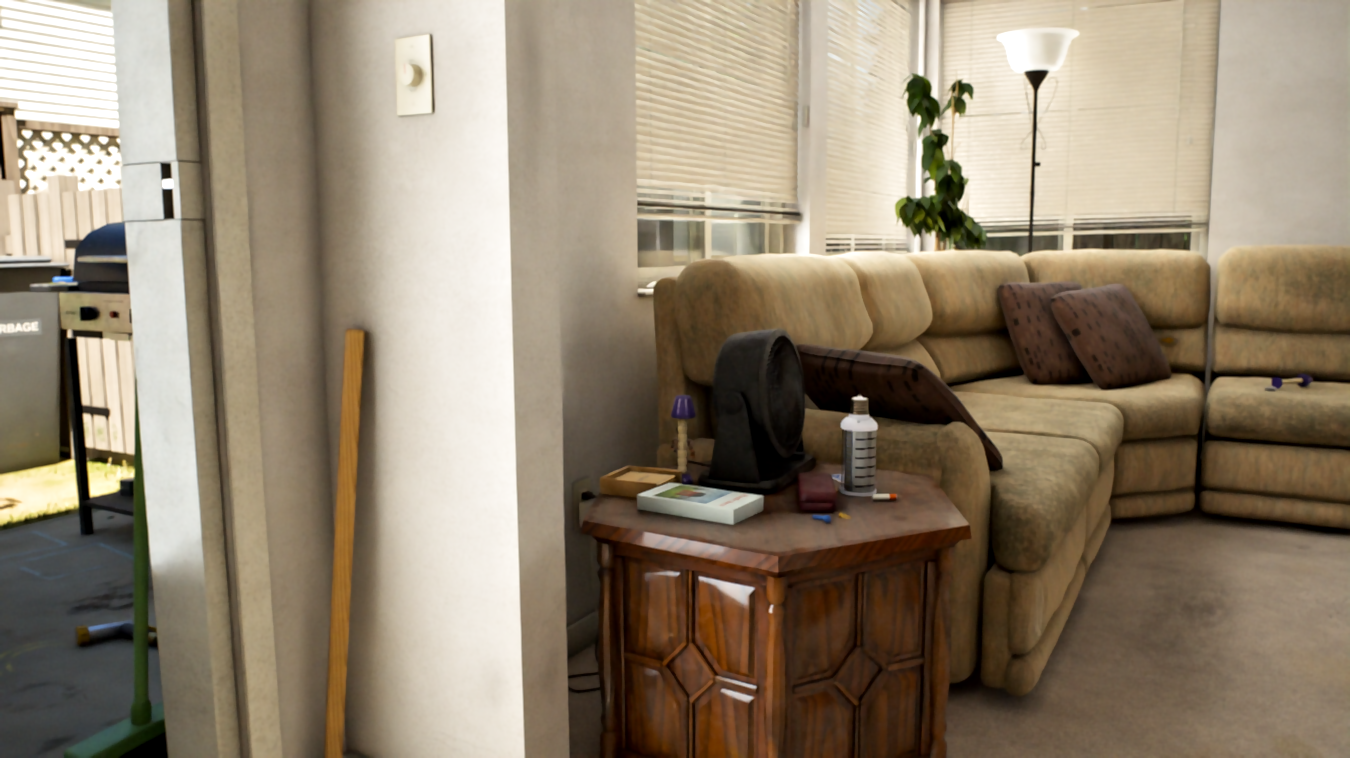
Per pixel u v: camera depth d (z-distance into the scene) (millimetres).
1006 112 4539
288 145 1582
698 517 1668
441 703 1640
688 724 1646
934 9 4598
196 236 1464
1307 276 3727
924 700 1679
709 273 2307
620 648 1702
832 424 2174
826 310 2624
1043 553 2008
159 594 1573
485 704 1594
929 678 1676
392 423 1617
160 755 1831
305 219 1621
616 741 1728
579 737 1970
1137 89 4273
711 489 1763
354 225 1606
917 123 4605
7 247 4656
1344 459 3203
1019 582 2024
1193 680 2199
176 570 1544
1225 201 4131
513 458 1507
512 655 1554
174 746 1605
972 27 4566
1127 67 4284
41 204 4452
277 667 1623
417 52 1496
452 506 1576
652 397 2634
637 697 1695
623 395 2508
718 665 1602
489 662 1579
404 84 1495
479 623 1579
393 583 1659
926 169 4007
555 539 1608
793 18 3390
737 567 1532
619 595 1689
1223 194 4131
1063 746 1917
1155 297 3895
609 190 2396
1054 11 4400
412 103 1512
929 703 1683
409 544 1631
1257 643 2397
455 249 1512
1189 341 3917
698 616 1613
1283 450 3294
